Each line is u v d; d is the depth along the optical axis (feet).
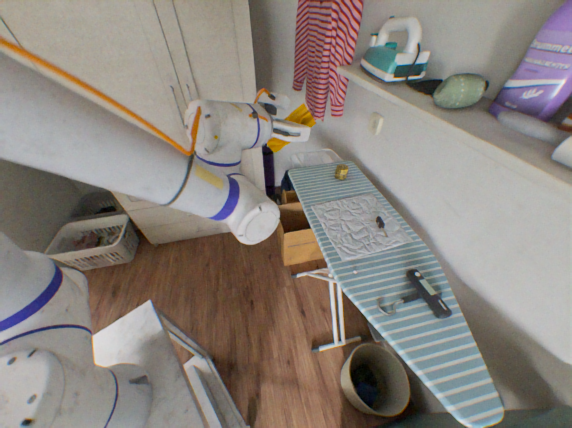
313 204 2.835
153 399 1.691
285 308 4.662
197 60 3.218
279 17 4.529
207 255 5.703
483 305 2.075
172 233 5.625
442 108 1.603
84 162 0.683
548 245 1.541
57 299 1.360
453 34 1.927
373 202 2.823
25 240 4.596
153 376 1.796
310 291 4.916
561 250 1.480
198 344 3.383
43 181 5.240
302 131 1.676
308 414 3.461
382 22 2.731
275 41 4.801
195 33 3.003
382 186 3.295
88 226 5.607
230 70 3.392
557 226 1.479
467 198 2.052
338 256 2.254
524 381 1.839
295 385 3.727
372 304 1.892
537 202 1.560
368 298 1.931
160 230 5.462
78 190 6.284
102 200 6.487
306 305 4.694
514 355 1.882
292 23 4.642
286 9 4.463
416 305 1.875
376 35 2.259
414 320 1.789
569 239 1.433
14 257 1.175
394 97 1.846
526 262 1.684
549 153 1.121
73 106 0.635
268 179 6.877
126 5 2.688
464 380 1.502
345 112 4.004
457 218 2.186
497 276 1.908
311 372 3.849
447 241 2.344
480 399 1.430
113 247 5.010
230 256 5.659
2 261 1.111
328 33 2.940
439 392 1.465
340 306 3.896
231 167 1.497
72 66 2.982
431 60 2.172
